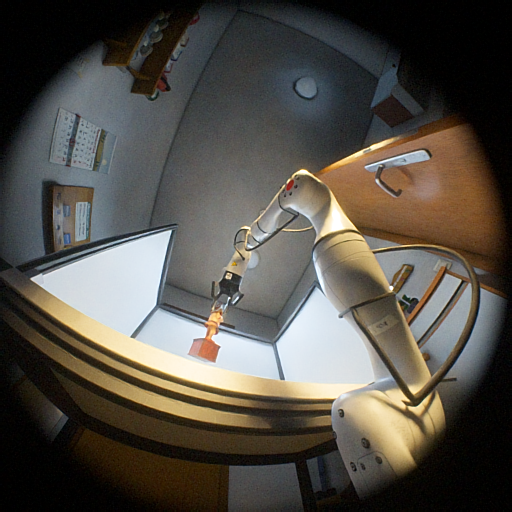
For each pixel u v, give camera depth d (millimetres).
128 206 1264
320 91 1234
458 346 61
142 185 1340
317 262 216
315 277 1787
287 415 189
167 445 396
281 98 1293
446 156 170
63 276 277
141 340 852
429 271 600
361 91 1180
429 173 246
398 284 772
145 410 141
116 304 582
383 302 134
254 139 1485
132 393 135
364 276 150
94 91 444
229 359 1029
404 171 305
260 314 2336
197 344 417
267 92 1267
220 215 1798
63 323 147
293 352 1058
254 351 1196
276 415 185
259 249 1960
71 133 470
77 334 153
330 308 900
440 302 391
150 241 731
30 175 371
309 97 1258
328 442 420
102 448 393
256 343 1296
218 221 1824
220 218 1811
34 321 126
